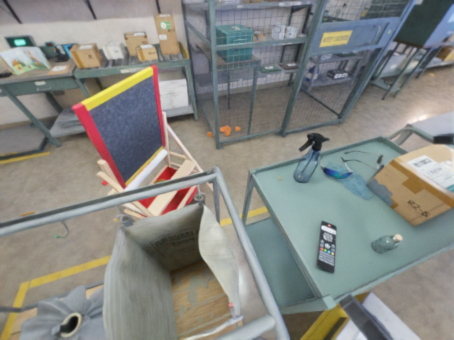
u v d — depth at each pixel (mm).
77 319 842
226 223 1482
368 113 2622
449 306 1100
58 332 613
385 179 675
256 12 2351
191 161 1448
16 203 1634
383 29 1624
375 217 659
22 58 1658
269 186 760
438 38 2285
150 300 733
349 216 663
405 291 1154
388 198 683
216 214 961
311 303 537
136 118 950
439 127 954
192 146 2155
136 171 1173
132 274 668
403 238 606
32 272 1250
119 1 1892
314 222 648
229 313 1033
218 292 1100
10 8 1697
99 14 1914
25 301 1138
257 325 351
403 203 640
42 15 1794
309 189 747
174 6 2057
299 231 626
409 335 680
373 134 2280
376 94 3030
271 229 1263
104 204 542
